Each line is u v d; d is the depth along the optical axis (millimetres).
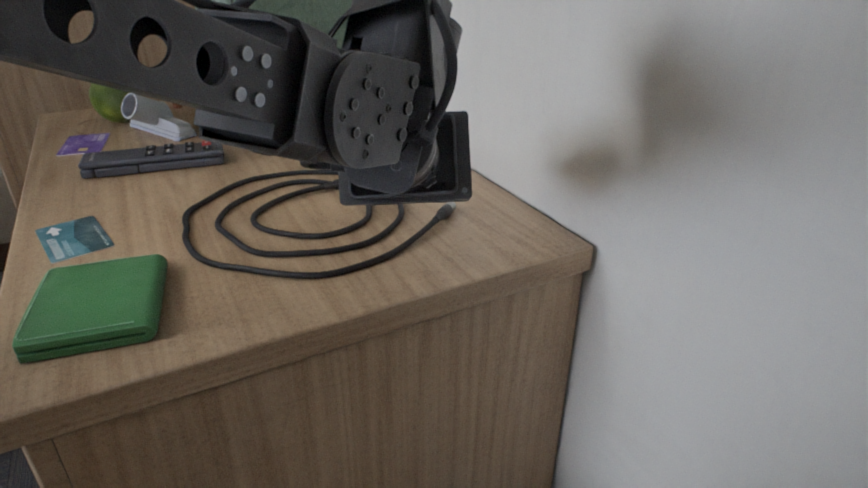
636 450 583
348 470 547
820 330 387
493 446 642
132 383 394
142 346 425
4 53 153
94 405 387
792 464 428
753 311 429
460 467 629
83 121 908
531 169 635
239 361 426
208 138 275
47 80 1033
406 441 569
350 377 498
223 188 666
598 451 641
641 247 515
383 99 300
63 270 484
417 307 487
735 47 396
